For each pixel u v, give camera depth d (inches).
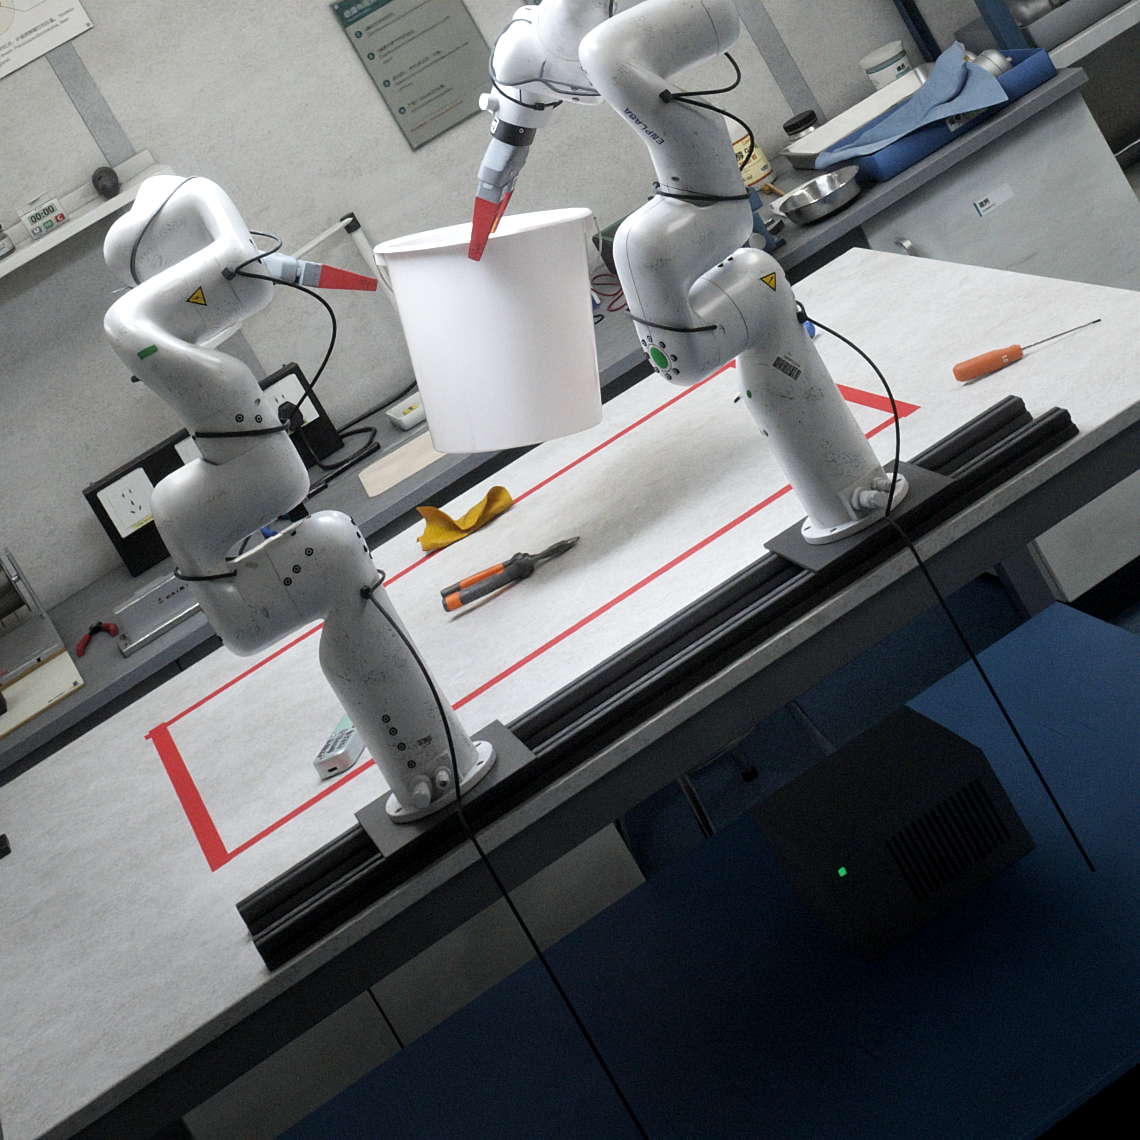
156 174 191.45
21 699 175.58
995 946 137.32
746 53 211.10
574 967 159.85
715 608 121.38
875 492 117.56
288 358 201.61
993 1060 128.05
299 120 202.12
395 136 203.94
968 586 208.97
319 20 202.63
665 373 117.75
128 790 145.17
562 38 120.64
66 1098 111.01
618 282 198.85
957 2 215.64
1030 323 138.60
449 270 136.54
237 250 115.42
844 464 118.98
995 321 141.95
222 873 125.62
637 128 115.10
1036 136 186.51
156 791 142.41
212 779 139.29
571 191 207.34
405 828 114.18
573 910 177.28
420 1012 174.62
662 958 155.02
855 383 144.57
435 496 202.15
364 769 128.48
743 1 211.03
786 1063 137.44
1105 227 187.69
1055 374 129.36
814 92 212.46
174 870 129.50
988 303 145.55
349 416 202.69
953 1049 130.67
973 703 164.64
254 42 201.37
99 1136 109.97
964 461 124.22
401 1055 161.25
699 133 114.76
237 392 113.35
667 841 194.49
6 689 180.21
